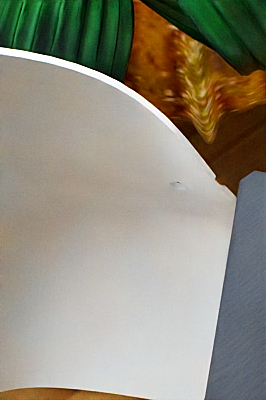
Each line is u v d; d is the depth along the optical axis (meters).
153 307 0.252
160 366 0.266
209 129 0.216
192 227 0.221
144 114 0.174
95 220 0.229
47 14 0.167
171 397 0.271
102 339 0.263
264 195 0.060
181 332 0.256
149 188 0.206
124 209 0.222
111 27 0.168
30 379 0.270
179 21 0.181
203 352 0.259
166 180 0.198
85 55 0.173
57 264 0.245
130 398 0.275
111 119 0.178
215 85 0.208
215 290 0.239
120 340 0.263
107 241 0.237
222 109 0.219
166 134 0.178
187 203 0.209
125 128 0.180
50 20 0.168
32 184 0.212
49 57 0.162
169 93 0.211
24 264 0.242
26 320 0.257
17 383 0.270
